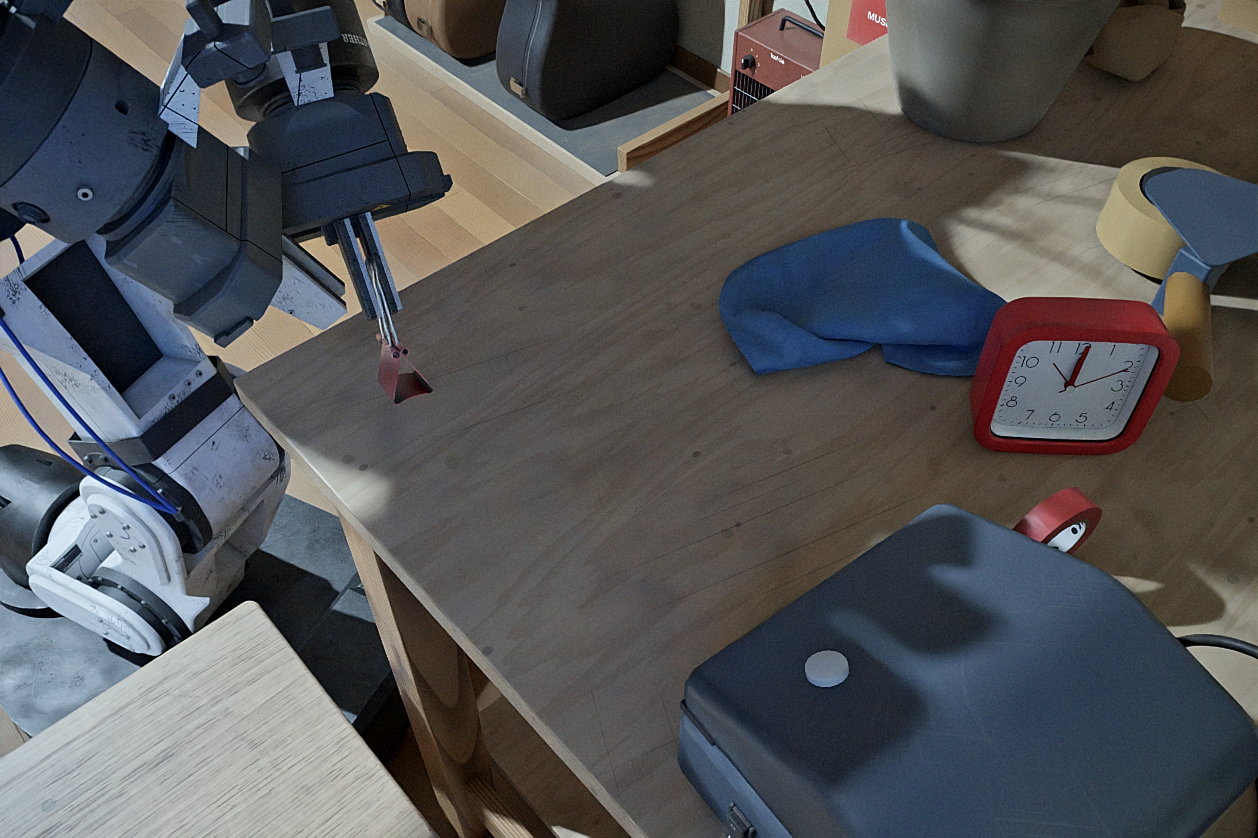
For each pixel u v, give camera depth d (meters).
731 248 0.896
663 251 0.893
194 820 0.680
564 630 0.650
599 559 0.685
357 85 0.627
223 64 0.460
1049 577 0.505
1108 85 1.075
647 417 0.768
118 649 1.398
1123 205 0.856
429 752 1.205
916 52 0.950
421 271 2.171
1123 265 0.885
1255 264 0.887
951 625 0.493
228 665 0.754
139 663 1.385
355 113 0.613
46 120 0.441
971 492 0.723
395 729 1.400
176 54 0.479
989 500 0.719
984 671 0.465
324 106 0.605
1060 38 0.891
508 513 0.709
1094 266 0.884
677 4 2.541
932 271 0.824
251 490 1.067
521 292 0.857
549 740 0.617
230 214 0.519
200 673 0.750
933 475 0.733
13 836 0.672
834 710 0.465
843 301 0.817
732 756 0.495
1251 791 0.584
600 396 0.781
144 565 1.049
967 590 0.511
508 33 2.324
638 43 2.453
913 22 0.928
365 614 1.412
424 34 2.588
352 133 0.613
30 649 1.397
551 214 0.926
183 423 0.985
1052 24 0.874
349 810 0.685
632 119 2.478
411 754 1.481
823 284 0.855
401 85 2.647
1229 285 0.869
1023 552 0.525
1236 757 0.458
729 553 0.689
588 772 0.591
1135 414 0.713
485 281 0.866
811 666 0.485
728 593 0.669
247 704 0.734
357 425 0.761
